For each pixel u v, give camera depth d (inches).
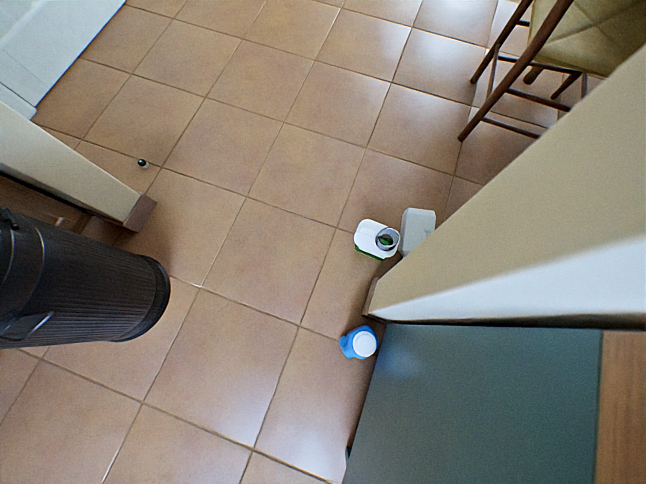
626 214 4.86
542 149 8.25
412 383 20.00
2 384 36.60
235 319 39.65
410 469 15.77
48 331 25.30
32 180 29.36
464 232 12.20
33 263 22.20
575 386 7.73
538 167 8.13
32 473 33.78
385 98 52.29
